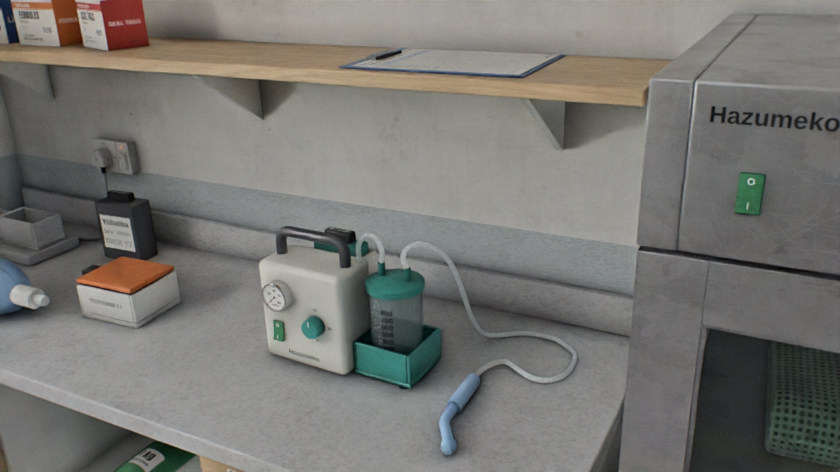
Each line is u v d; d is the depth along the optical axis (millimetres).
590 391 1288
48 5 1629
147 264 1630
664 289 772
